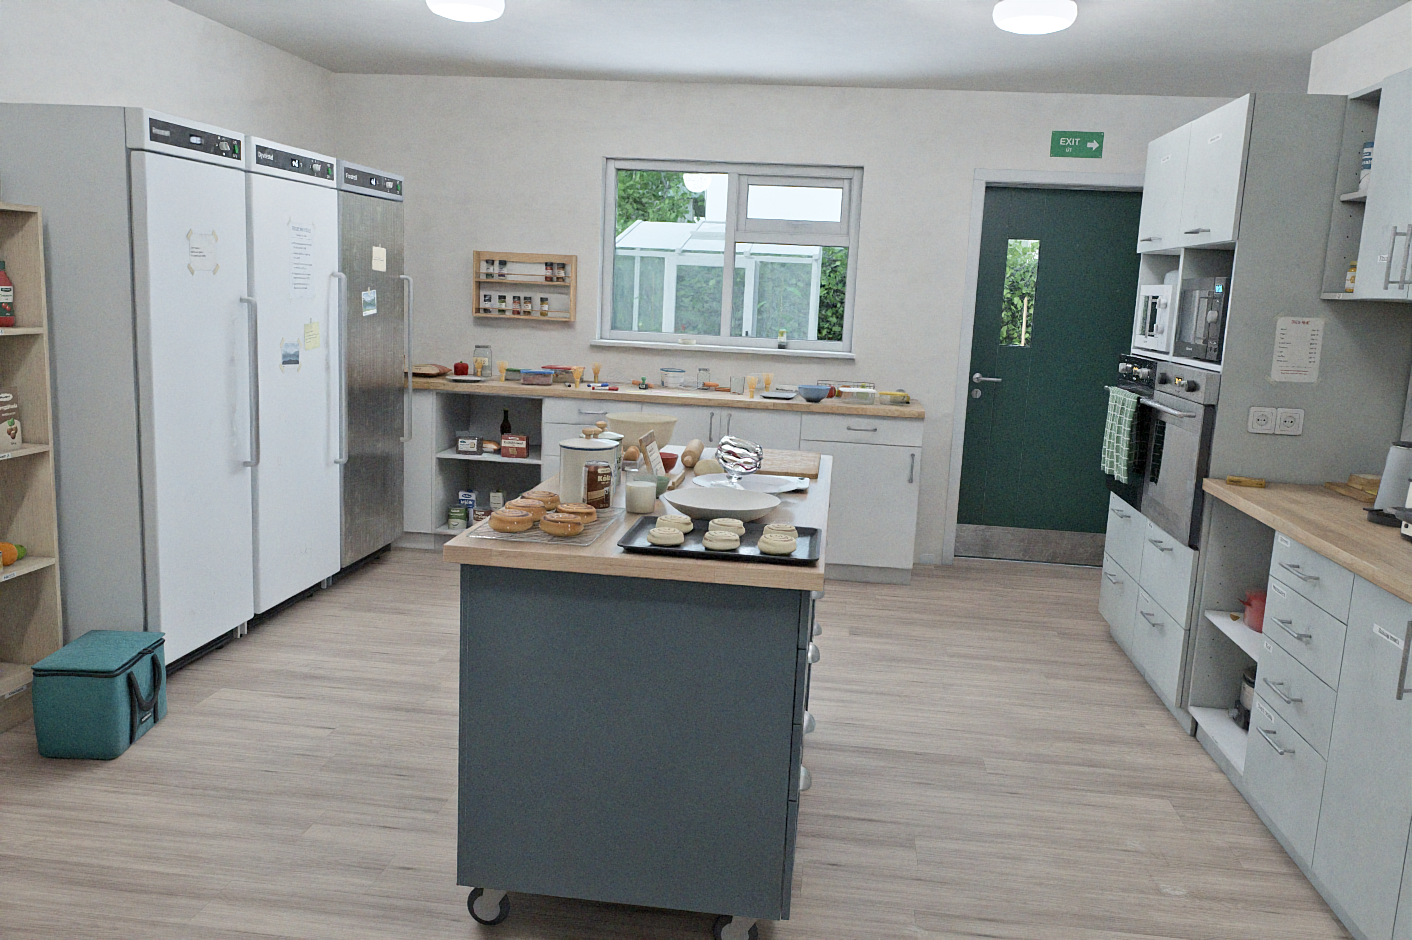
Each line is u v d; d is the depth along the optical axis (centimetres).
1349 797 260.6
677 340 627.0
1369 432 364.4
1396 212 308.8
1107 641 492.6
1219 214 373.7
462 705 239.7
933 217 591.1
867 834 306.4
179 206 365.8
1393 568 251.0
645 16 451.7
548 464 577.1
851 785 336.4
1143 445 437.6
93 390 360.3
